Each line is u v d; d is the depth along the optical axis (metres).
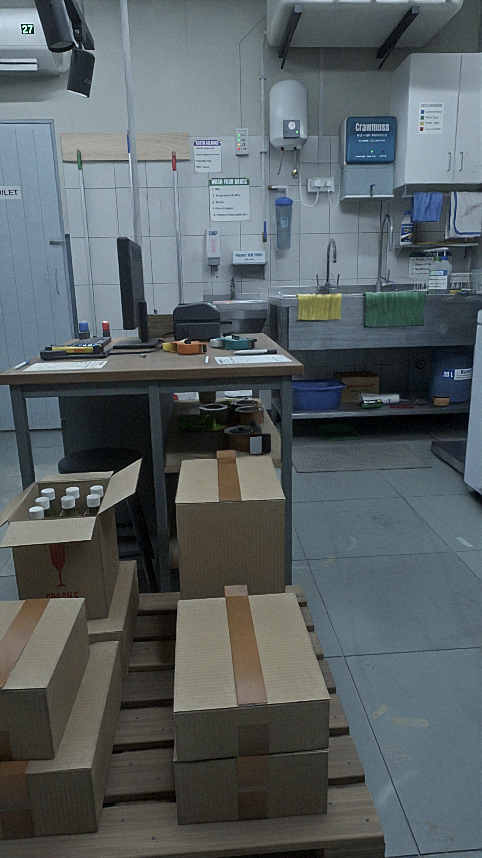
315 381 3.815
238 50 3.489
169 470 1.596
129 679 1.276
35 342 3.853
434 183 3.451
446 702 1.378
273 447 1.761
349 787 1.013
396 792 1.142
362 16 3.056
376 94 3.608
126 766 1.046
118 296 3.814
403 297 3.309
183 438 1.885
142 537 1.824
